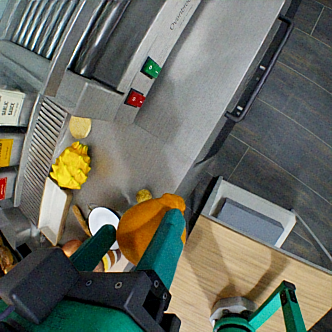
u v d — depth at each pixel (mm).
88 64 238
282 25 530
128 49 271
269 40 437
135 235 152
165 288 92
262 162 1132
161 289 89
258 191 1159
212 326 513
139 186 391
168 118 351
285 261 452
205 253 543
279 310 464
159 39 268
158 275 93
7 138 450
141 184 389
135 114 352
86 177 405
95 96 237
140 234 152
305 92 970
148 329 62
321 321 1006
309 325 423
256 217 949
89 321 54
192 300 579
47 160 497
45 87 168
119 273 79
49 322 58
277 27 440
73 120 432
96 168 430
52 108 456
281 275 458
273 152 1098
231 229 515
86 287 77
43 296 64
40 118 479
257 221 948
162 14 231
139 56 255
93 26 236
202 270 553
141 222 157
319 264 1017
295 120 1020
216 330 449
